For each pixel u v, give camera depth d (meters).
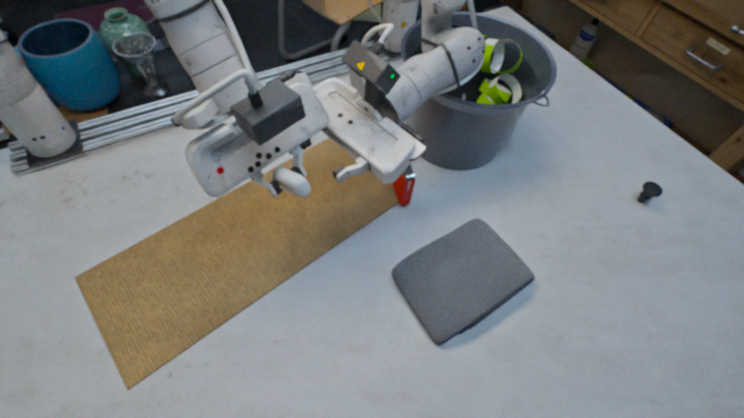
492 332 0.712
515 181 0.917
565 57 1.209
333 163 0.912
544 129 1.022
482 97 0.910
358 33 2.552
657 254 0.826
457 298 0.693
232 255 0.765
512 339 0.707
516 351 0.695
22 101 0.746
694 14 1.207
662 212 0.889
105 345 0.663
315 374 0.655
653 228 0.863
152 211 0.816
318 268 0.764
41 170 0.859
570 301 0.755
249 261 0.760
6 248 0.752
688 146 1.016
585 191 0.912
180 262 0.751
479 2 2.371
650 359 0.701
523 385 0.664
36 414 0.601
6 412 0.600
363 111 0.608
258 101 0.430
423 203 0.866
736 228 0.876
